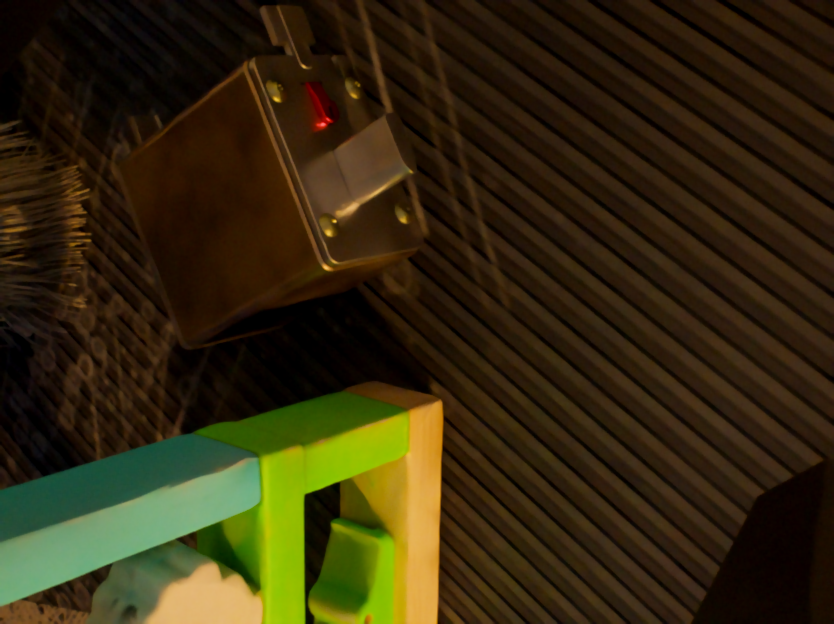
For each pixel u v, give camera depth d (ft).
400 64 0.814
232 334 0.855
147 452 0.710
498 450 0.818
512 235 0.781
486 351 0.810
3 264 0.995
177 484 0.663
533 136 0.758
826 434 0.672
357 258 0.768
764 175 0.669
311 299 0.840
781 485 0.365
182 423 1.025
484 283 0.802
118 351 1.064
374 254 0.781
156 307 1.020
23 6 0.327
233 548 0.740
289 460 0.724
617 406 0.754
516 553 0.824
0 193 1.018
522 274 0.781
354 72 0.832
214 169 0.799
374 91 0.832
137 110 0.992
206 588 0.691
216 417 0.996
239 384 0.971
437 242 0.820
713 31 0.673
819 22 0.636
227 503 0.693
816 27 0.637
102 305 1.067
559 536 0.799
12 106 1.100
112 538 0.633
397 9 0.808
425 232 0.825
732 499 0.715
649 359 0.734
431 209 0.819
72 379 1.115
